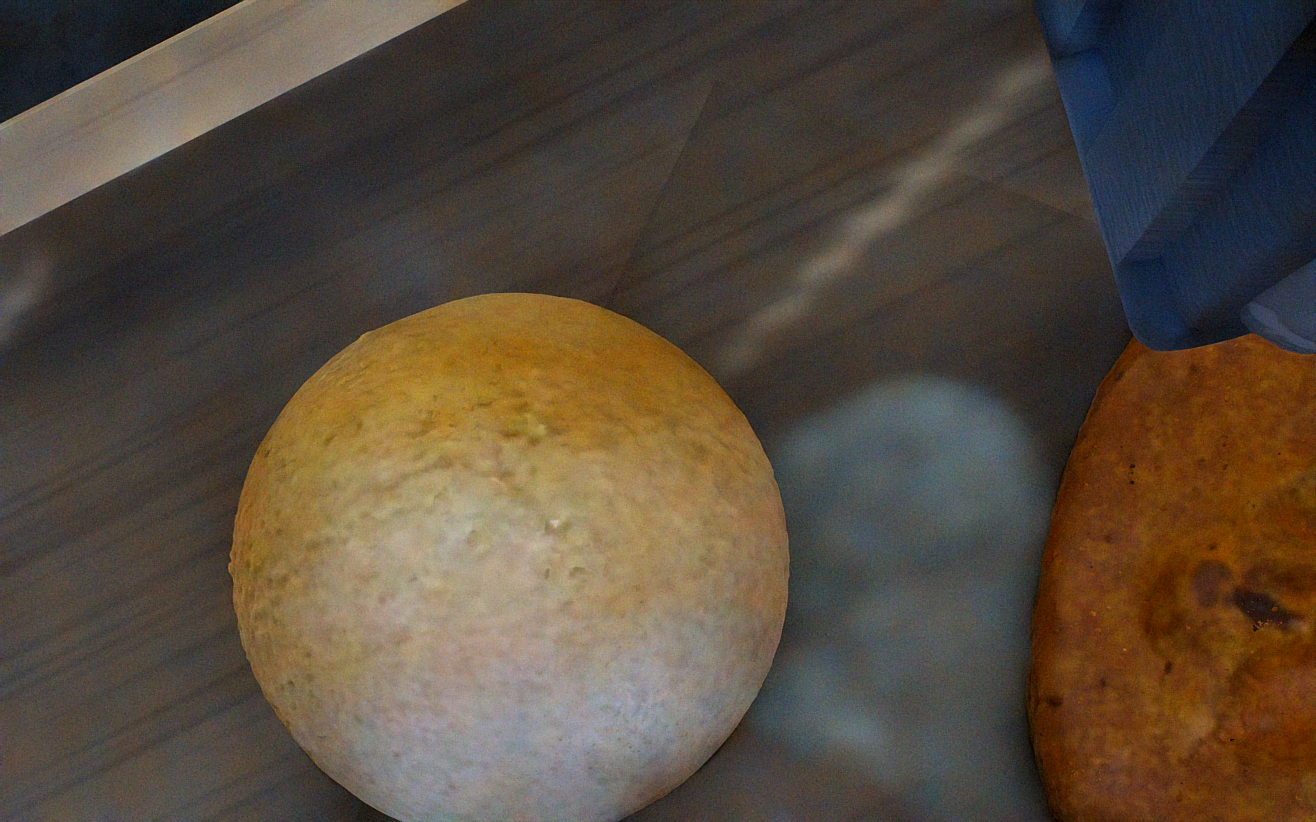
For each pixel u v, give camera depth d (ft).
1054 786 0.533
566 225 0.595
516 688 0.485
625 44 0.602
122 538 0.594
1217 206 0.194
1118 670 0.530
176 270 0.607
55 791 0.582
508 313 0.507
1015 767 0.550
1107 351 0.567
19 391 0.606
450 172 0.602
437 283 0.596
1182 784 0.523
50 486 0.600
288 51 0.617
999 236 0.578
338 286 0.599
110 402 0.602
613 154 0.596
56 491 0.599
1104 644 0.532
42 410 0.605
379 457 0.489
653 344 0.513
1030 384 0.568
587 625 0.484
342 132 0.608
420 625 0.484
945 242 0.580
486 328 0.502
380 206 0.602
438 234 0.598
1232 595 0.523
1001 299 0.574
